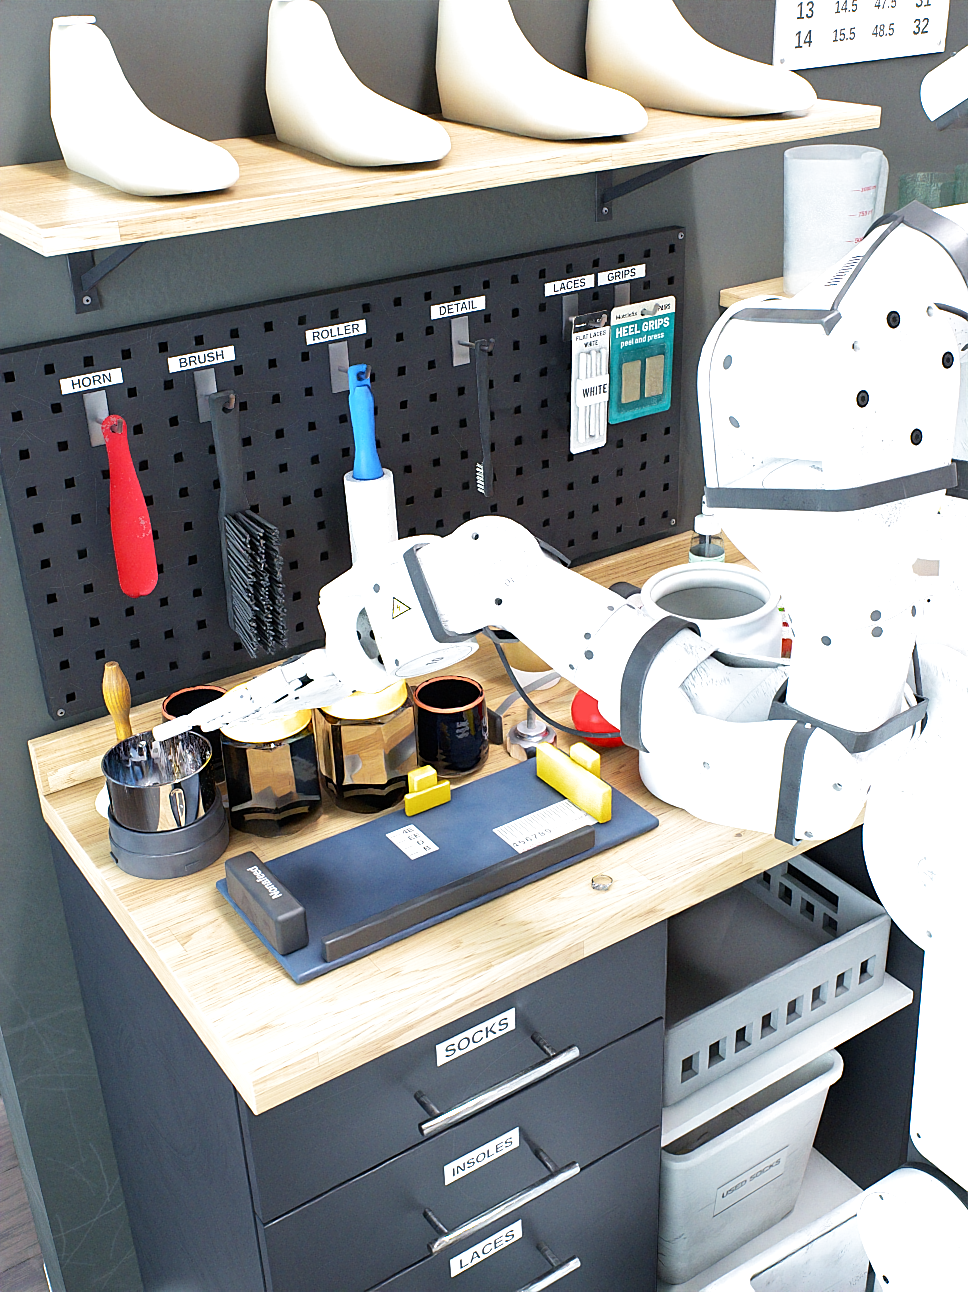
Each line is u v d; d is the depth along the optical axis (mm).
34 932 1608
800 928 1885
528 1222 1464
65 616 1465
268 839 1432
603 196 1664
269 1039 1182
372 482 1528
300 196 1138
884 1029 1863
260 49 1382
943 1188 1299
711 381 941
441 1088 1311
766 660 1095
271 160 1274
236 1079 1176
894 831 1152
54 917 1616
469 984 1243
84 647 1490
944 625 1093
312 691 1219
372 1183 1307
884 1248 1342
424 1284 1405
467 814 1439
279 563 1584
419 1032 1230
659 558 1894
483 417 1605
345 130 1209
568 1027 1382
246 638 1514
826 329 847
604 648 1078
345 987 1235
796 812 994
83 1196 1791
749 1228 1908
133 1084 1548
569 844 1361
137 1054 1484
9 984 1615
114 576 1479
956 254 900
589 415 1695
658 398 1753
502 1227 1442
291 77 1293
